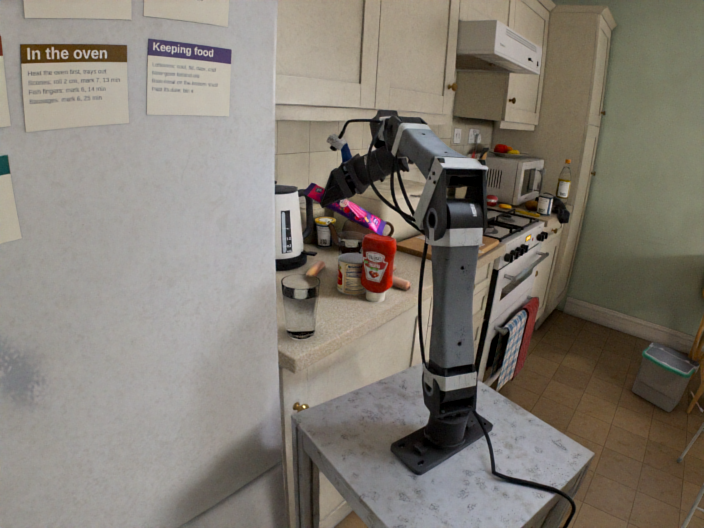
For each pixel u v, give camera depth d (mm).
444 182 582
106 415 492
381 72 1222
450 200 604
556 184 2489
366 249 1013
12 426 393
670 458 1616
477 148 2559
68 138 381
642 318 2698
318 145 1521
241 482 734
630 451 1686
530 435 697
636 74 2350
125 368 502
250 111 549
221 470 685
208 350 603
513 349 1888
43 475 432
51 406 430
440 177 581
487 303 1719
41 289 397
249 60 523
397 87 1314
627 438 1770
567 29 2185
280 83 957
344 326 924
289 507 991
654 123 2360
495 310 1731
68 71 358
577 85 2246
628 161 2538
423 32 1339
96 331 460
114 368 489
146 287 500
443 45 1452
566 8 2149
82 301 438
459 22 1477
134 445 536
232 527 746
